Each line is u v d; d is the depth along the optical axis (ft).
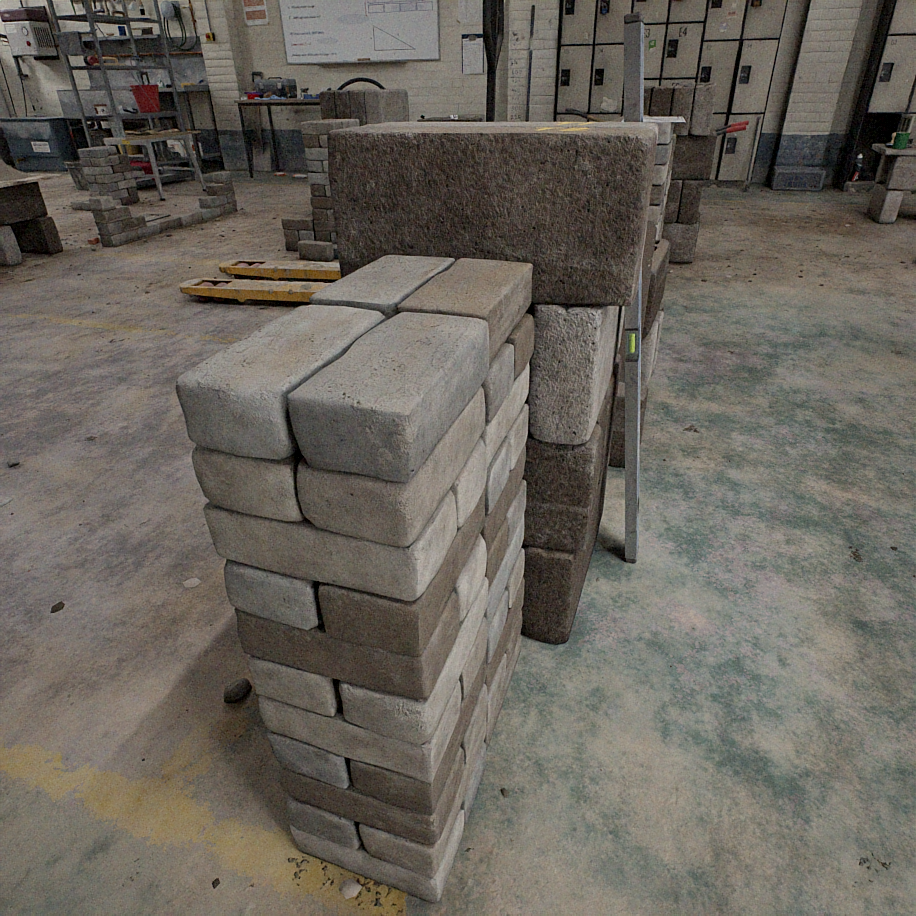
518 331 2.583
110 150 17.997
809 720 3.455
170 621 4.164
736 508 5.144
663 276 6.973
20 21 24.488
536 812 3.047
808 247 12.692
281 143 24.558
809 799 3.081
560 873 2.813
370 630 1.950
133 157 24.927
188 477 5.676
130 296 10.515
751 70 17.562
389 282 2.454
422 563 1.793
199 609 4.255
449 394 1.784
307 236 12.807
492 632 2.935
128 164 18.227
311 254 12.299
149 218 15.893
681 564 4.568
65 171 25.669
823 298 9.841
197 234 14.697
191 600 4.330
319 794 2.572
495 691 3.229
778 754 3.286
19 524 5.109
